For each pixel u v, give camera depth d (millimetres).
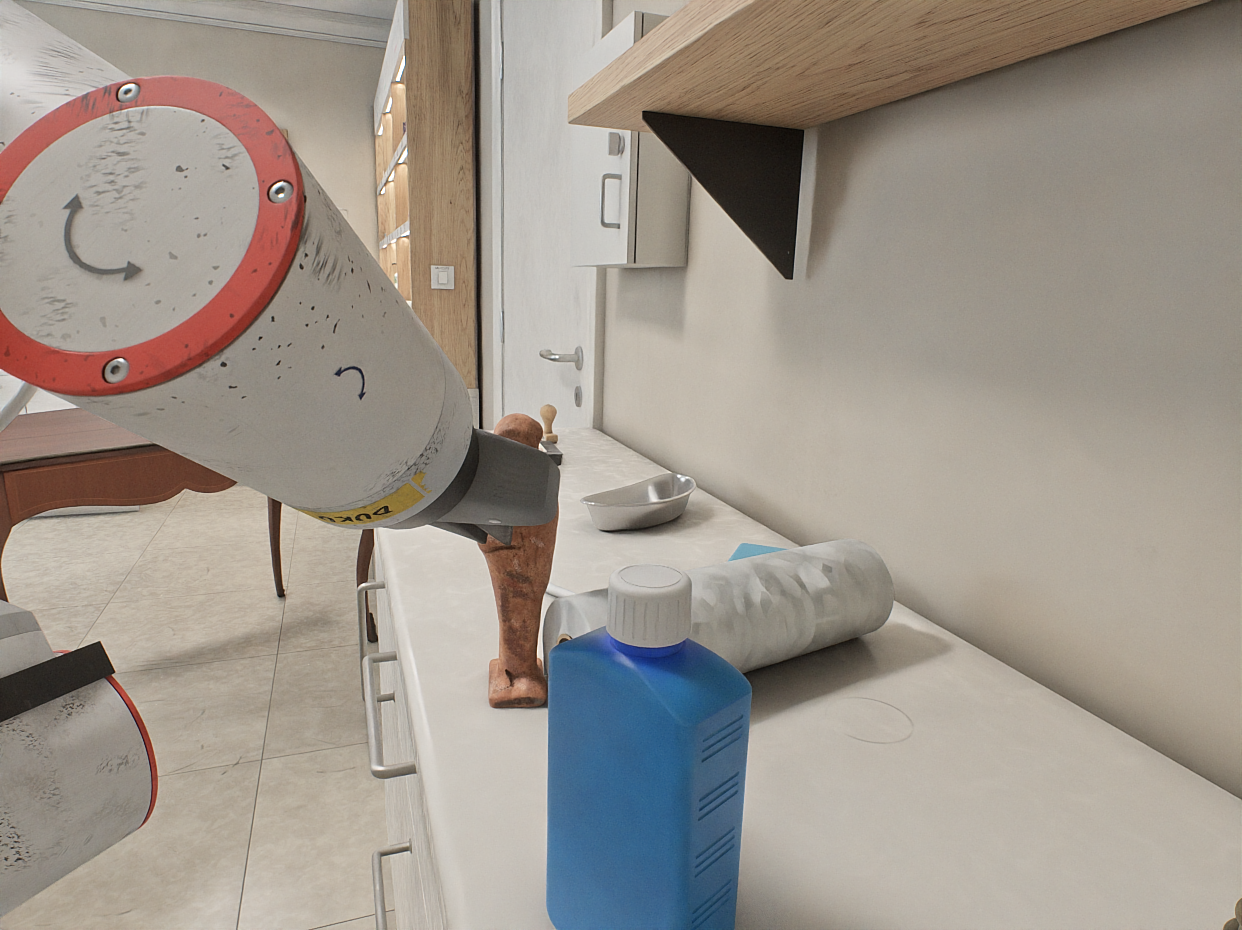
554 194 1844
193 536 3583
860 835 420
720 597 546
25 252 170
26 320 164
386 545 857
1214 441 481
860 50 568
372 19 4121
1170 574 510
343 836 1690
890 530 770
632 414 1434
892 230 747
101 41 3817
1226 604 479
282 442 202
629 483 1160
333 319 187
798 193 864
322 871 1588
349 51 4196
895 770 479
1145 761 497
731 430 1074
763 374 986
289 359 179
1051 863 404
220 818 1733
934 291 699
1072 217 565
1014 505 626
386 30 4191
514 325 2323
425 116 2637
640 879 301
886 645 650
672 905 292
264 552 3407
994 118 627
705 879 299
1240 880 396
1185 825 437
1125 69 523
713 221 1095
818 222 860
